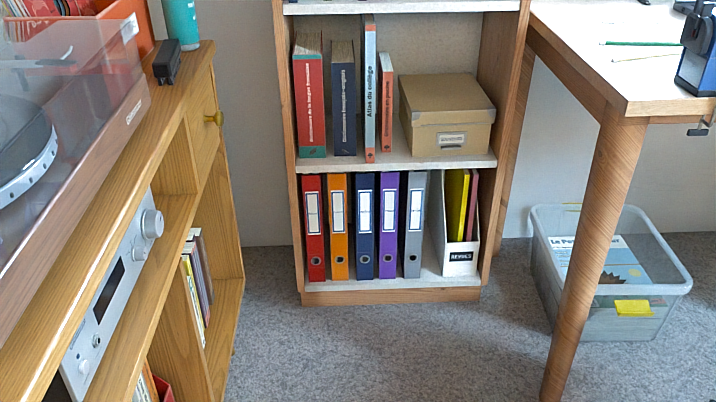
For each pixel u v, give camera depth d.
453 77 1.370
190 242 1.088
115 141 0.608
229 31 1.365
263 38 1.378
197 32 0.951
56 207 0.474
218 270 1.273
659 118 0.870
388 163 1.246
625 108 0.788
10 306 0.402
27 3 0.764
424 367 1.333
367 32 1.089
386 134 1.263
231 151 1.542
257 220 1.670
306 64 1.148
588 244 0.985
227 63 1.408
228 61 1.405
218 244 1.234
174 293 0.818
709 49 0.753
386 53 1.276
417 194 1.307
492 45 1.270
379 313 1.482
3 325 0.393
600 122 0.941
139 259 0.702
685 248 1.702
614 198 0.932
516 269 1.626
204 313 1.140
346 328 1.438
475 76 1.424
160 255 0.777
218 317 1.186
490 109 1.214
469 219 1.378
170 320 0.846
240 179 1.591
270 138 1.526
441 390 1.279
